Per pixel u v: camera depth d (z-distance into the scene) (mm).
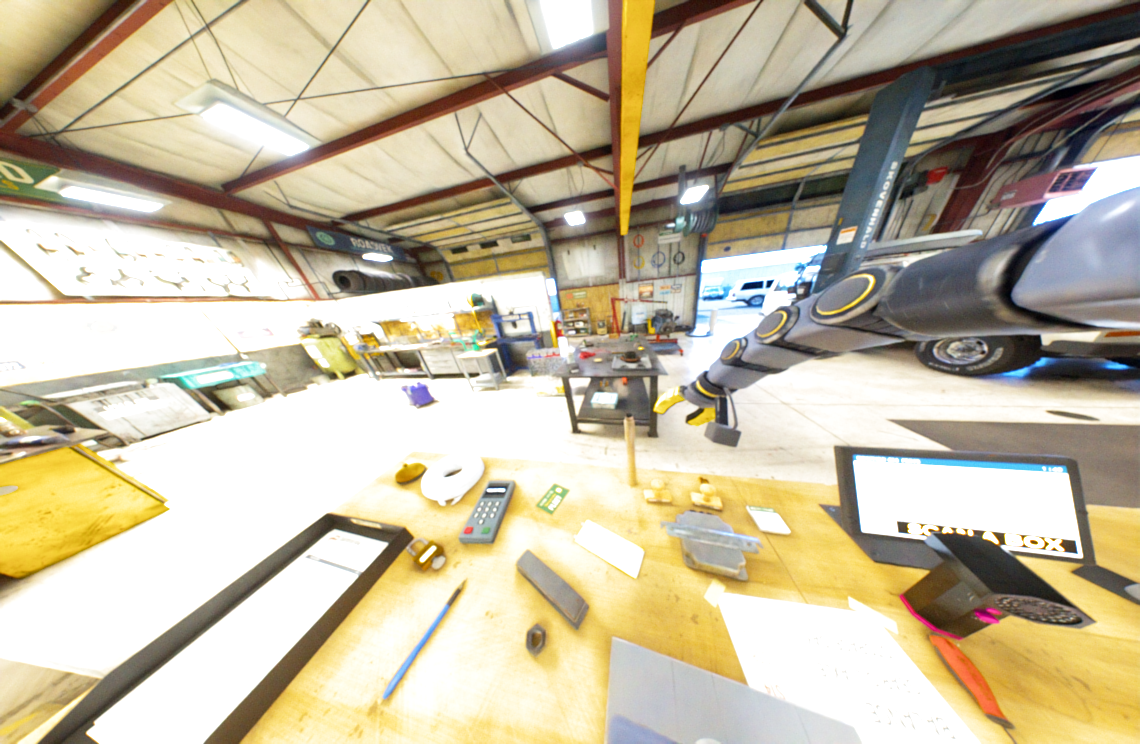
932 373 2580
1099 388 1991
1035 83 2954
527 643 329
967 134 4253
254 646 361
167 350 3455
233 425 3160
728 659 304
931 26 2408
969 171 4549
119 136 2895
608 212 6121
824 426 1862
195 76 2319
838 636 314
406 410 3063
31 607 1122
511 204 4816
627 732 180
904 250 3215
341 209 4970
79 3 1809
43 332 2721
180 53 2142
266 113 1971
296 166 3520
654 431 1925
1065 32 1888
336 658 342
